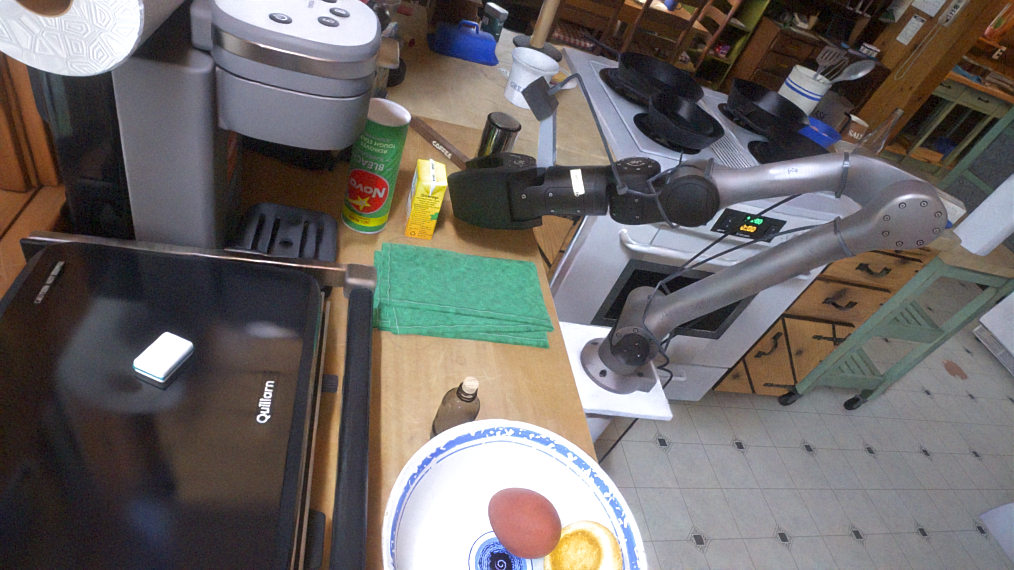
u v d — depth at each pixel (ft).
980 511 7.203
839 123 6.286
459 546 1.698
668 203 2.189
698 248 4.796
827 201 4.794
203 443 1.294
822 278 5.529
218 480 1.247
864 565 5.971
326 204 2.705
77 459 1.183
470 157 3.466
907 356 7.135
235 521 1.199
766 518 6.007
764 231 4.591
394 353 2.194
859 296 5.761
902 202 1.873
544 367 2.399
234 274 1.680
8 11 1.174
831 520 6.280
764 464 6.570
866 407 8.023
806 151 5.220
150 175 1.682
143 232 1.821
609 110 4.657
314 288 1.756
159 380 1.355
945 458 7.767
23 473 1.131
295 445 1.372
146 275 1.575
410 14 4.891
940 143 18.456
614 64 5.609
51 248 1.536
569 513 1.861
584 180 2.296
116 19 1.208
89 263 1.541
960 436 8.266
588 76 5.097
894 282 5.678
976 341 10.713
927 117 18.889
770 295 5.401
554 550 1.705
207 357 1.455
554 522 1.657
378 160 2.378
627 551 1.690
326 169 2.850
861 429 7.625
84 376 1.314
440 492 1.780
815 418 7.476
